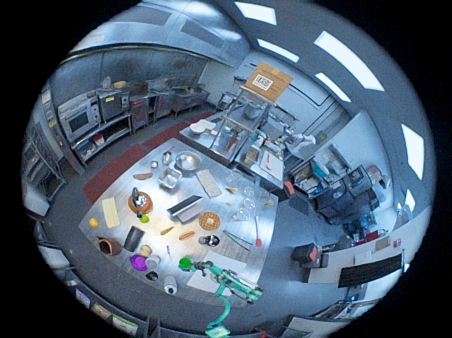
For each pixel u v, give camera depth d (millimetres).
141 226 615
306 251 1540
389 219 1569
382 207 2198
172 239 663
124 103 1219
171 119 2768
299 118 3493
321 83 2063
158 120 2538
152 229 642
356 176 2058
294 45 906
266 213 1145
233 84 3332
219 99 4005
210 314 599
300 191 3234
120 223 540
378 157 1539
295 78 2493
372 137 1397
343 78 929
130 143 1811
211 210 935
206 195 1002
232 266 672
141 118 1837
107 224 473
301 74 2290
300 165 3018
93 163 1197
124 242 444
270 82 678
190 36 670
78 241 440
